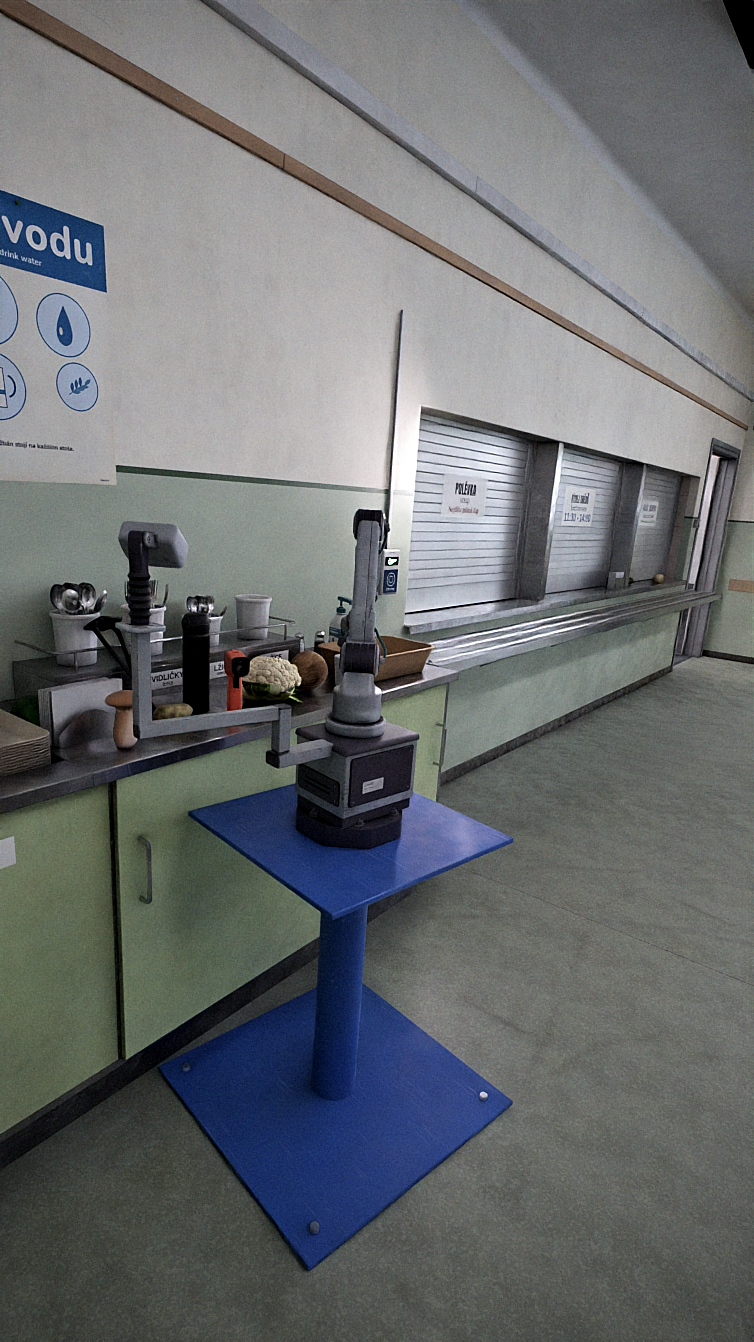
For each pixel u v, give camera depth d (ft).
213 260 6.398
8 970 4.355
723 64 9.177
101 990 4.954
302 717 5.869
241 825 4.888
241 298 6.720
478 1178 4.938
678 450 17.989
